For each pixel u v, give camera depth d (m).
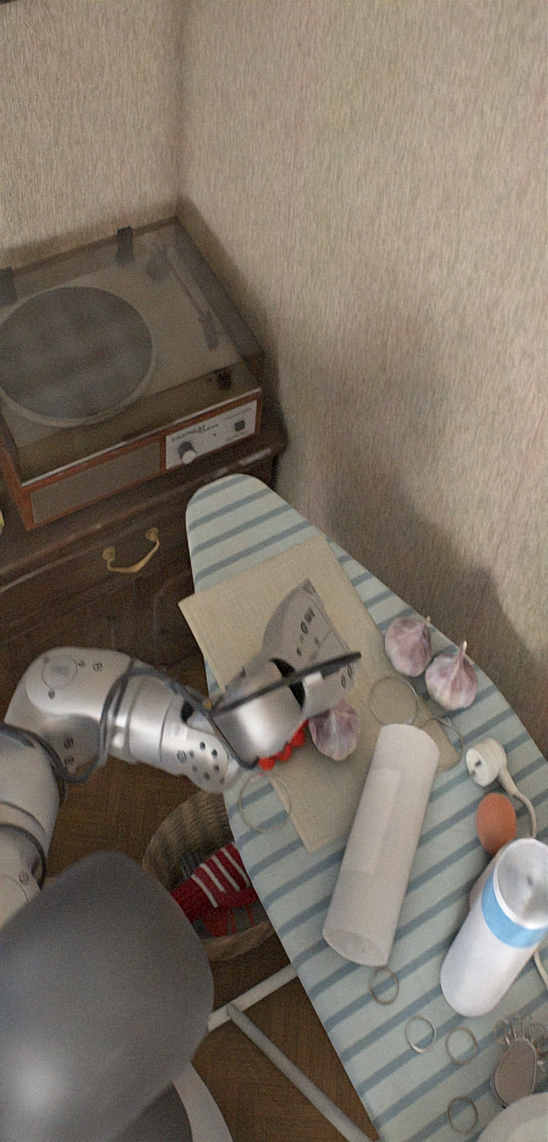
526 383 1.112
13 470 1.452
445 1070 0.934
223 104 1.542
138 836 1.954
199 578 1.200
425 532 1.407
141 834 1.957
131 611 1.745
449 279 1.178
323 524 1.691
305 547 1.234
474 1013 0.952
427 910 1.015
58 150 1.611
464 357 1.200
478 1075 0.933
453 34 1.028
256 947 1.864
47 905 0.518
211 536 1.231
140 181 1.742
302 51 1.296
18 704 0.831
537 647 1.248
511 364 1.125
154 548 1.645
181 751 0.803
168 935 0.523
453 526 1.338
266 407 1.751
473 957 0.885
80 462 1.470
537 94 0.950
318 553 1.231
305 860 1.032
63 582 1.595
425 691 1.147
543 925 0.804
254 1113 1.710
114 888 0.529
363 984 0.971
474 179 1.078
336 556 1.233
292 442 1.701
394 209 1.231
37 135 1.572
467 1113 0.914
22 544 1.502
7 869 0.721
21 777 0.773
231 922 1.810
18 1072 0.474
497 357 1.144
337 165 1.313
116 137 1.656
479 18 0.985
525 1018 0.965
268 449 1.642
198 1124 0.651
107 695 0.812
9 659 1.644
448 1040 0.948
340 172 1.312
